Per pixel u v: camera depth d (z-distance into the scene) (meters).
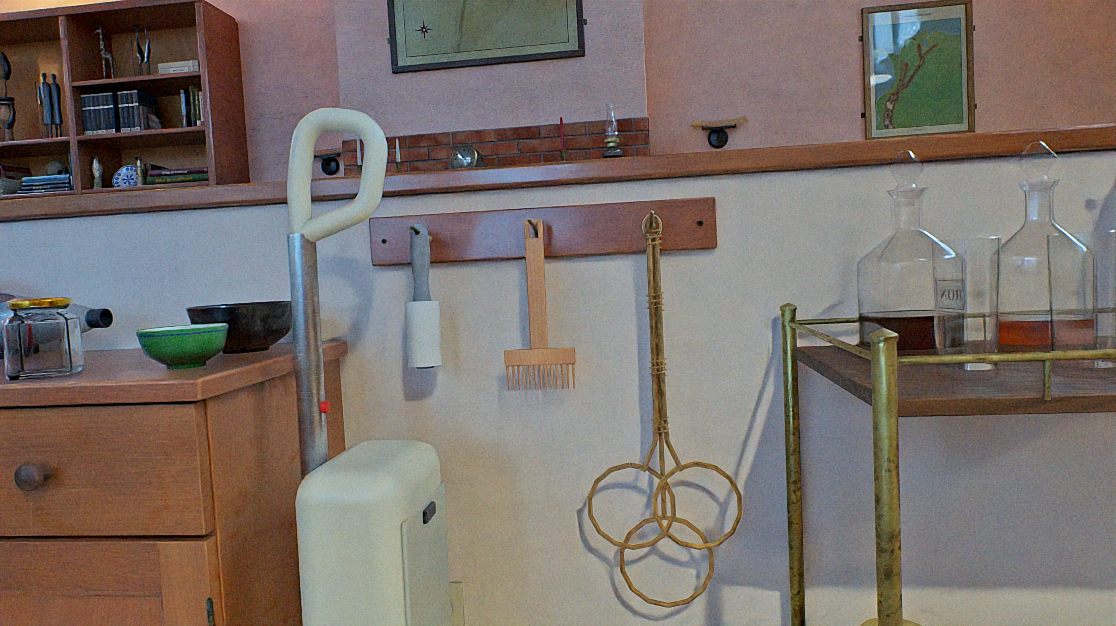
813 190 1.089
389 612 0.805
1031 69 4.064
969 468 1.089
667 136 4.330
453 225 1.138
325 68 4.556
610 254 1.132
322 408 0.891
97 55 4.577
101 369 0.919
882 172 1.076
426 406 1.185
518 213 1.125
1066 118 4.059
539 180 1.116
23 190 4.462
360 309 1.187
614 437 1.151
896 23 4.124
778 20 4.210
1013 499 1.084
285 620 0.969
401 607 0.813
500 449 1.175
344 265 1.186
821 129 4.221
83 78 4.453
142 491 0.812
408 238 1.149
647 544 1.081
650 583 1.159
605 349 1.143
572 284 1.143
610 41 3.753
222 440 0.844
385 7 3.884
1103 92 4.028
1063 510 1.076
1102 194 1.041
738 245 1.108
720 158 1.081
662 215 1.098
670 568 1.154
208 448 0.822
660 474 1.079
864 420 1.102
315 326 0.886
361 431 1.201
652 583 1.159
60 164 4.578
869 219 1.082
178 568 0.813
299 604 1.009
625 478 1.153
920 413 0.651
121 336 1.242
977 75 4.100
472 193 1.152
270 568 0.937
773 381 1.115
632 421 1.145
